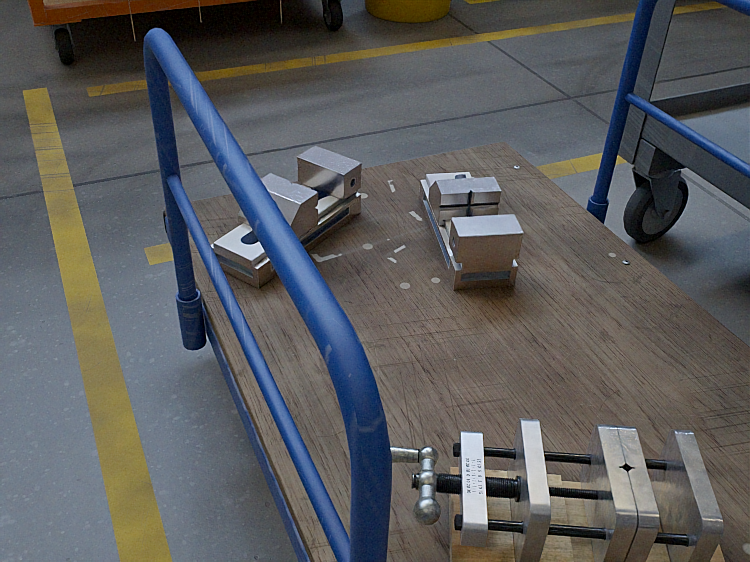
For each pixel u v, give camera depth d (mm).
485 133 1626
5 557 823
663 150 1146
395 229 993
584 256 958
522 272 928
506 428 733
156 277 1208
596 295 897
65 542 838
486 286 901
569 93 1797
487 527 570
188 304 849
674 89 1831
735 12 2280
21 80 1765
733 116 1227
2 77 1775
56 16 1749
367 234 982
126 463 924
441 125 1649
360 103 1722
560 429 734
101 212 1348
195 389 1022
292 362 795
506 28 2122
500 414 747
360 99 1739
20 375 1033
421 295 888
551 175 1494
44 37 1972
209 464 926
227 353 804
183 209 710
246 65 1870
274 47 1966
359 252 951
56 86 1745
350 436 344
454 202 932
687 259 1287
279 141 1571
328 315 360
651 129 1158
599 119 1694
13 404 992
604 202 1036
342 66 1883
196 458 933
